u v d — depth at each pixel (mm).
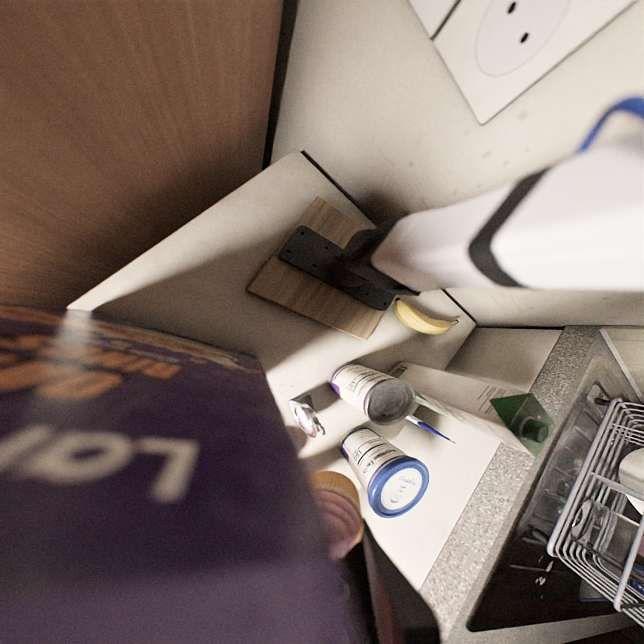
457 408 244
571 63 143
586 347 320
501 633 263
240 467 57
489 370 396
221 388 113
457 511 281
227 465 56
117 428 56
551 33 133
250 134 264
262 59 195
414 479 266
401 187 283
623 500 372
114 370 90
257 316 280
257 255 275
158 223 273
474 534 255
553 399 301
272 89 250
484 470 294
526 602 282
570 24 128
